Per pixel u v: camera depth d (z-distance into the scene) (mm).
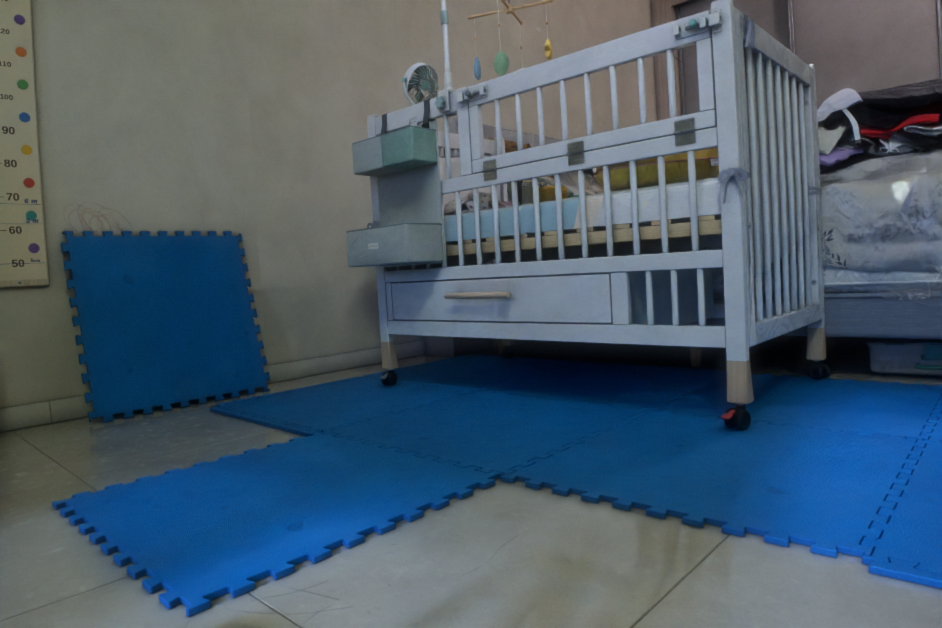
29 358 1853
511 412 1678
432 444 1408
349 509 1036
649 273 1495
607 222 1560
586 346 3010
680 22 1386
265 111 2444
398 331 2134
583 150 1585
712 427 1405
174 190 2183
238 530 967
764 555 805
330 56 2668
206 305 2190
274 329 2471
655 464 1175
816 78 4133
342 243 2713
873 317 1787
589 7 4205
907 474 1024
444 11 1879
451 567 832
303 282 2569
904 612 647
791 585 725
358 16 2778
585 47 4160
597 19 4279
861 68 3945
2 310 1801
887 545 782
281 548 894
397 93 2946
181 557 876
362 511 1024
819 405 1536
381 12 2875
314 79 2610
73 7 1937
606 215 1560
